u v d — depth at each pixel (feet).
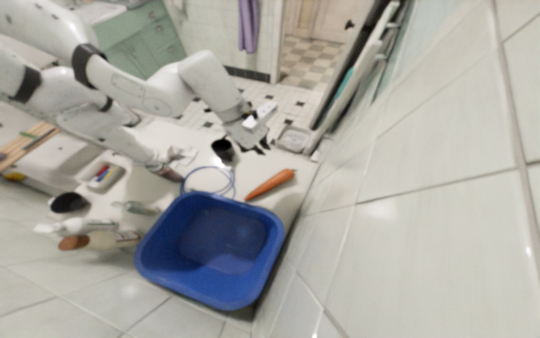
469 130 0.378
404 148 0.587
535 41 0.338
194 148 2.537
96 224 1.733
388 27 2.030
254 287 1.318
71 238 1.303
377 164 0.719
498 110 0.338
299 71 7.617
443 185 0.376
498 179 0.278
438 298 0.273
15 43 3.958
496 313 0.209
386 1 3.496
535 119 0.272
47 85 1.228
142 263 1.406
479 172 0.312
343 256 0.604
